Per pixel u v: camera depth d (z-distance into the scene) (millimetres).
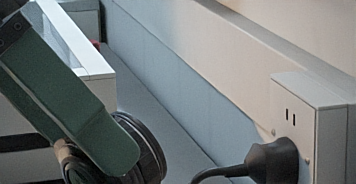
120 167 491
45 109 478
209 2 947
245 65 816
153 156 516
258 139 876
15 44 468
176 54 1049
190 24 977
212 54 911
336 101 594
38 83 473
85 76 901
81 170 511
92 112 482
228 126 964
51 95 474
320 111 585
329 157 597
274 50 744
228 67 865
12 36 467
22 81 469
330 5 687
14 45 468
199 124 1072
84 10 1559
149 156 515
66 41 1044
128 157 493
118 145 491
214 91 1000
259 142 874
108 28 1569
